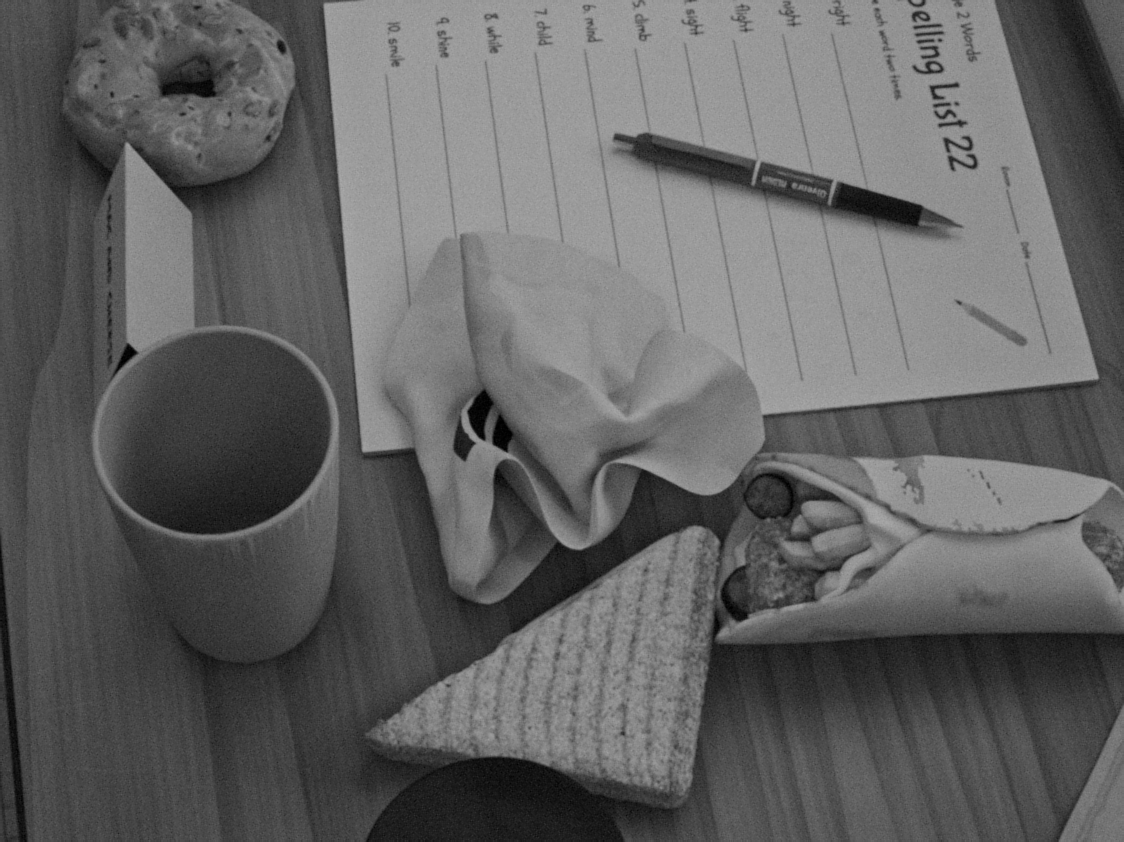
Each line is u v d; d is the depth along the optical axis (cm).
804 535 85.5
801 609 83.5
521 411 88.0
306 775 85.2
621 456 90.1
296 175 98.4
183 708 86.5
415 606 88.5
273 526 77.7
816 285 95.4
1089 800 84.3
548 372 87.2
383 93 100.2
